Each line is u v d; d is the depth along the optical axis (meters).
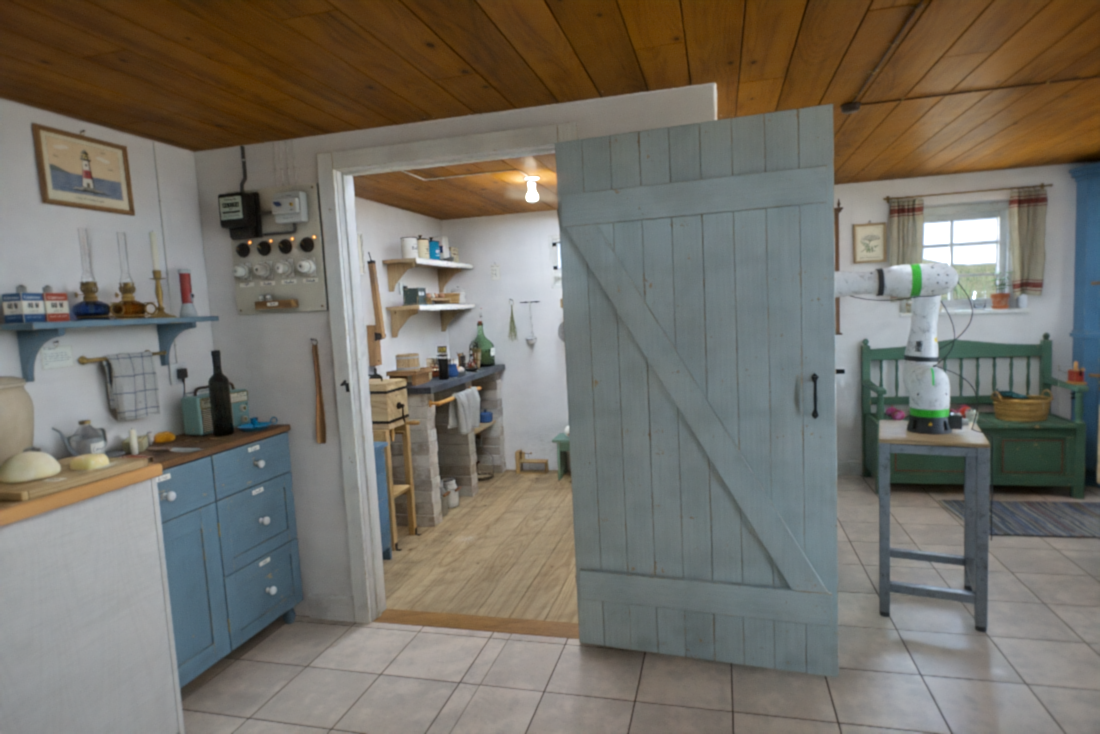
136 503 1.691
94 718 1.564
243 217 2.515
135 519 1.687
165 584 1.773
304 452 2.681
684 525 2.225
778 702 2.016
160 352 2.414
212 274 2.704
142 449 2.233
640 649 2.328
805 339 2.033
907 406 4.331
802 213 1.997
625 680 2.175
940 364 4.255
